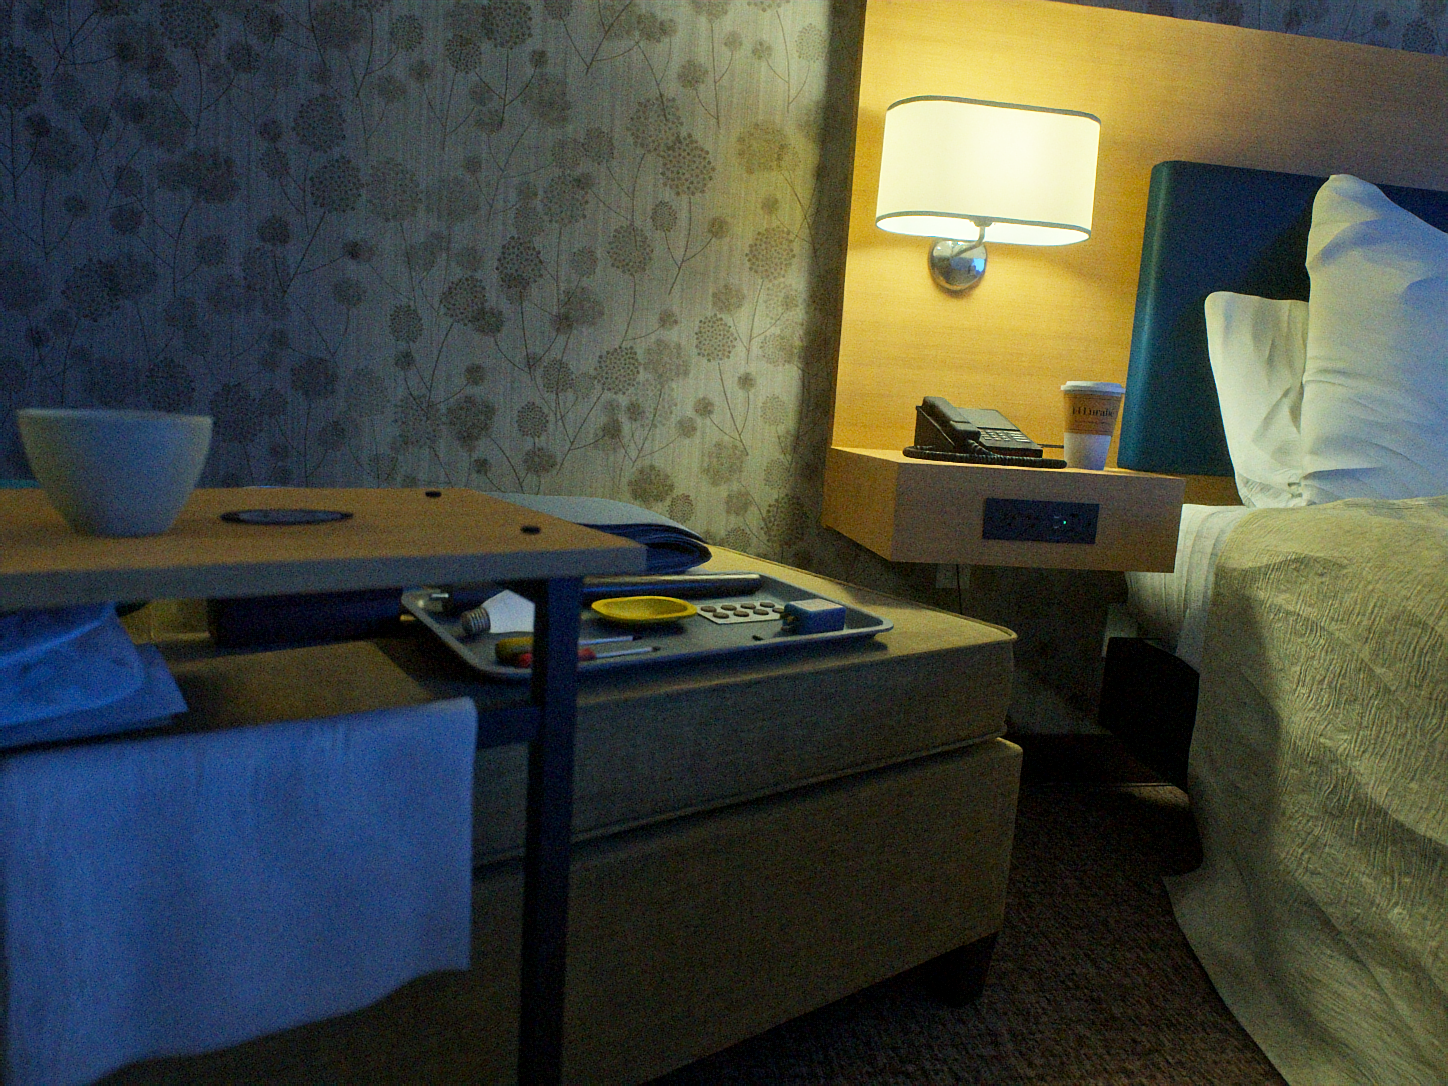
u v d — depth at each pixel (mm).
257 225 1581
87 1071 481
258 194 1574
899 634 1061
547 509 1151
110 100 1525
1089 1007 1170
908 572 1815
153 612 936
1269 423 1569
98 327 1574
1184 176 1658
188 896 496
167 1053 507
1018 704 1885
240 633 820
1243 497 1552
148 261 1568
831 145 1678
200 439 549
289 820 521
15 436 1583
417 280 1626
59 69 1509
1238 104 1708
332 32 1551
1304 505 1397
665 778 819
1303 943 1124
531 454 1694
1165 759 1550
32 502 643
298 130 1567
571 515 1153
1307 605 1197
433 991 715
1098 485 1347
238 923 510
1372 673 1080
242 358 1610
